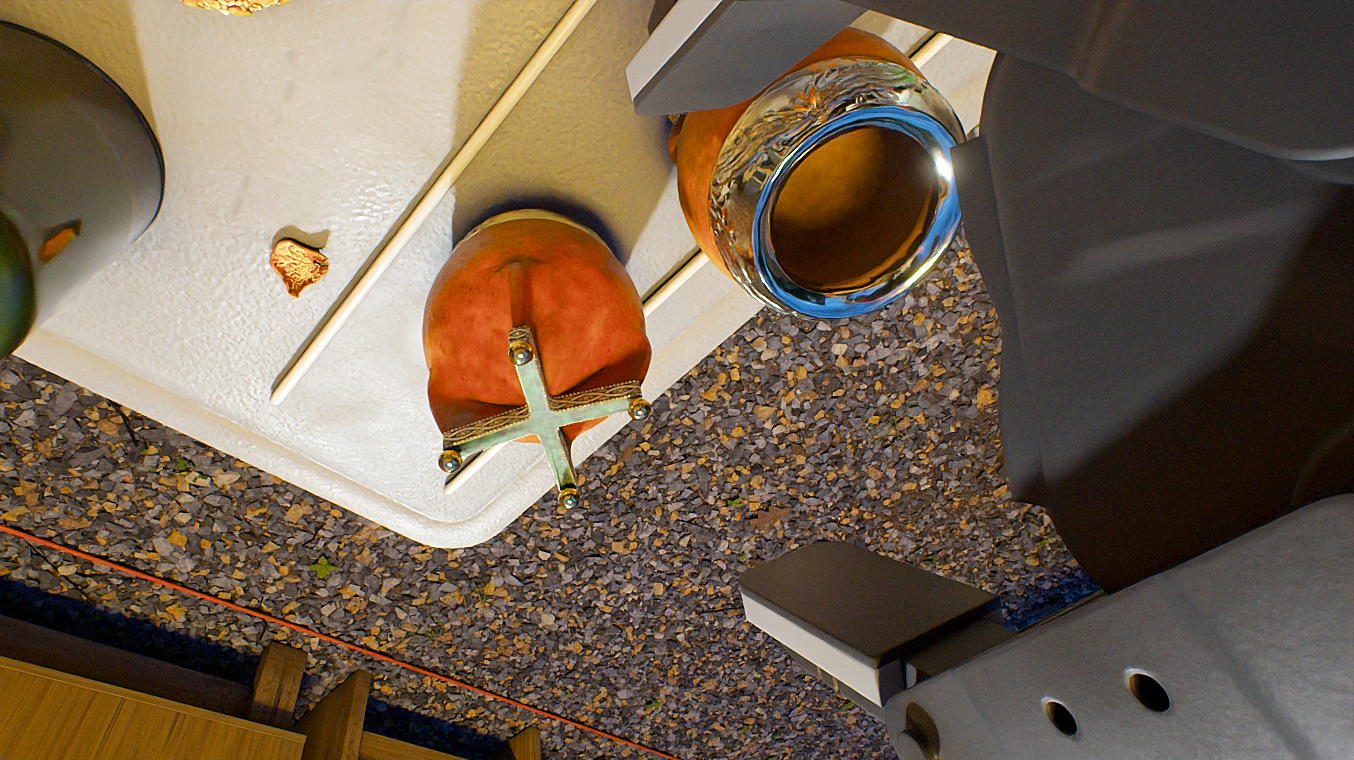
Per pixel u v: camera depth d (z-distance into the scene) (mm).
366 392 340
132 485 1238
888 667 86
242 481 1276
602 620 1726
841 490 1586
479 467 374
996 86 52
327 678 1658
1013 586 1945
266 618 1487
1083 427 51
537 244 249
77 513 1261
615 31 264
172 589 1406
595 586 1638
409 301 315
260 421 340
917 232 216
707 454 1441
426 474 378
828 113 183
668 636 1815
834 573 111
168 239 281
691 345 357
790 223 274
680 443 1412
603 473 1430
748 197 194
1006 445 59
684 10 88
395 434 358
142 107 252
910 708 78
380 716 1805
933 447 1556
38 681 1163
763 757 2334
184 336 307
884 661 85
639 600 1696
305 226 287
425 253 303
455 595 1564
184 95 252
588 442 384
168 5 235
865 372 1385
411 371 338
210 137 262
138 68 245
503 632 1683
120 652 1343
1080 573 1985
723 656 1920
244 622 1502
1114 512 51
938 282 1284
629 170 297
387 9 247
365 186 282
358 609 1546
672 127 262
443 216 295
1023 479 59
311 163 273
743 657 1931
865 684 88
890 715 82
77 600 1388
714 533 1606
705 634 1822
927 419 1501
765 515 1575
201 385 322
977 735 69
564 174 293
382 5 246
